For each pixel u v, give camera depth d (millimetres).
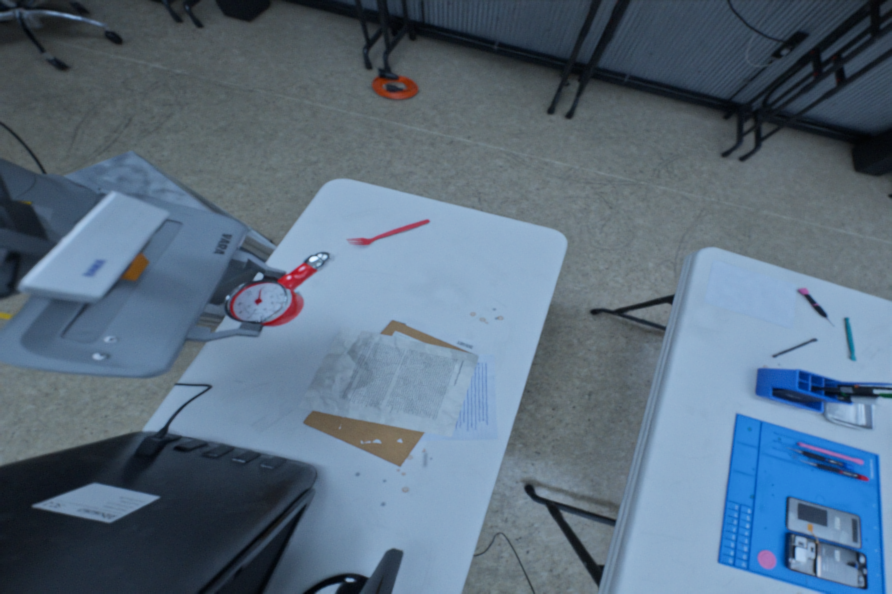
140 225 169
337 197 628
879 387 491
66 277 141
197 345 1055
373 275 577
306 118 1460
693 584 460
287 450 463
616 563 472
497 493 999
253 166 1334
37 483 272
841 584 474
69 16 1362
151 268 207
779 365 605
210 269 232
